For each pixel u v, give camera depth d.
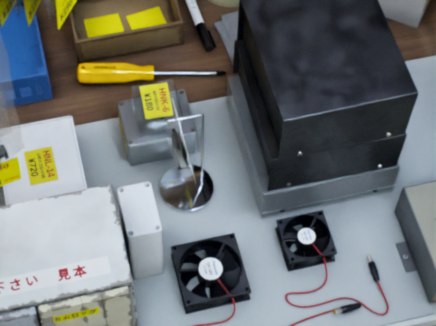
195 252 1.250
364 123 1.135
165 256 1.246
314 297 1.222
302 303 1.217
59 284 1.041
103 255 1.059
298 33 1.148
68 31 1.435
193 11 1.440
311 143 1.143
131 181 1.300
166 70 1.403
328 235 1.244
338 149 1.176
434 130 1.347
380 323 1.206
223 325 1.201
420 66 1.401
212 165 1.314
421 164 1.320
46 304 1.033
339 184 1.251
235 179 1.304
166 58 1.413
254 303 1.216
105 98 1.377
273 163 1.169
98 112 1.365
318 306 1.216
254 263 1.243
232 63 1.406
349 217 1.278
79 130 1.338
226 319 1.201
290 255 1.222
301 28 1.151
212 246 1.246
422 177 1.310
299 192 1.243
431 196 1.225
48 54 1.413
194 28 1.441
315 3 1.171
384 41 1.144
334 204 1.288
